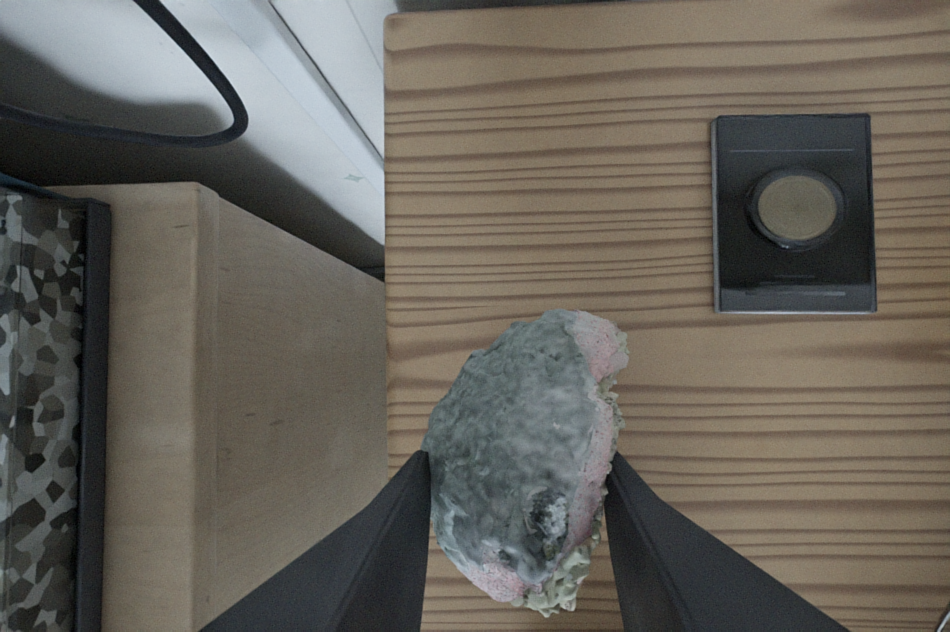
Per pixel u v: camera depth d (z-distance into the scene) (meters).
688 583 0.083
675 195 0.214
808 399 0.206
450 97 0.221
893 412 0.204
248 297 0.372
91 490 0.285
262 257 0.394
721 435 0.207
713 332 0.209
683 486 0.206
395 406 0.214
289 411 0.431
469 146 0.219
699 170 0.214
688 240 0.212
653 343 0.210
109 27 0.257
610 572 0.205
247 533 0.360
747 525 0.204
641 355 0.210
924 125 0.211
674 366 0.209
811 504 0.203
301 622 0.079
